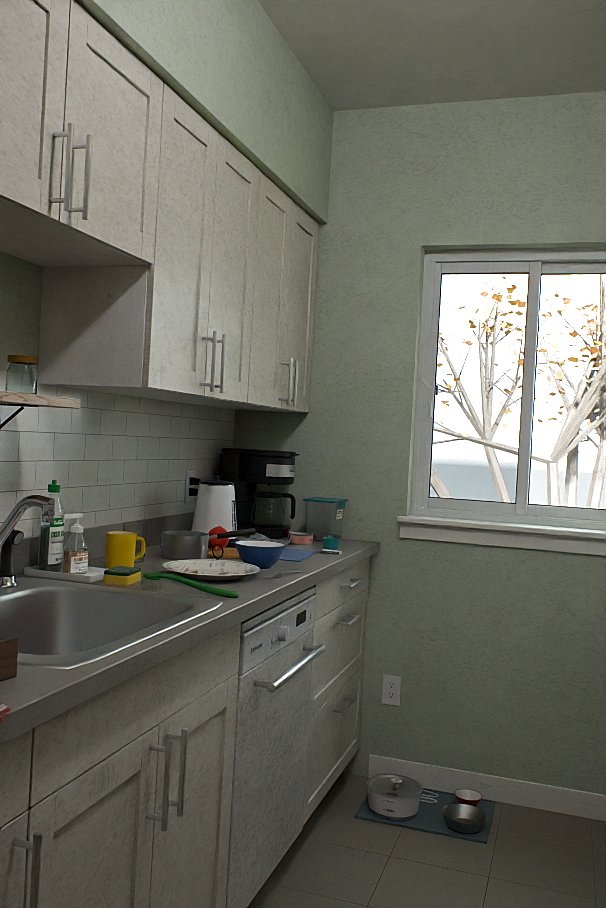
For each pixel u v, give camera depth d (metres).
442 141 3.166
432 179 3.176
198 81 2.151
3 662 1.220
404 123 3.212
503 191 3.094
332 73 2.965
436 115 3.174
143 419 2.690
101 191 1.817
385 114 3.235
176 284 2.179
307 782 2.572
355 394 3.263
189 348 2.273
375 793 2.882
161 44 1.956
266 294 2.810
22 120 1.551
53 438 2.228
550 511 3.146
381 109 3.240
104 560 2.397
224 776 1.916
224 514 2.778
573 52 2.713
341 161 3.288
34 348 2.129
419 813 2.930
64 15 1.642
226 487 2.791
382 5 2.487
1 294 1.995
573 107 3.020
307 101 2.988
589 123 3.003
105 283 2.086
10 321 2.033
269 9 2.546
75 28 1.679
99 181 1.807
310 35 2.696
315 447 3.312
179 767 1.605
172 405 2.880
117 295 2.076
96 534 2.429
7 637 1.832
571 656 3.007
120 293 2.073
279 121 2.729
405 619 3.195
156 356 2.080
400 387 3.208
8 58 1.504
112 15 1.751
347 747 3.081
